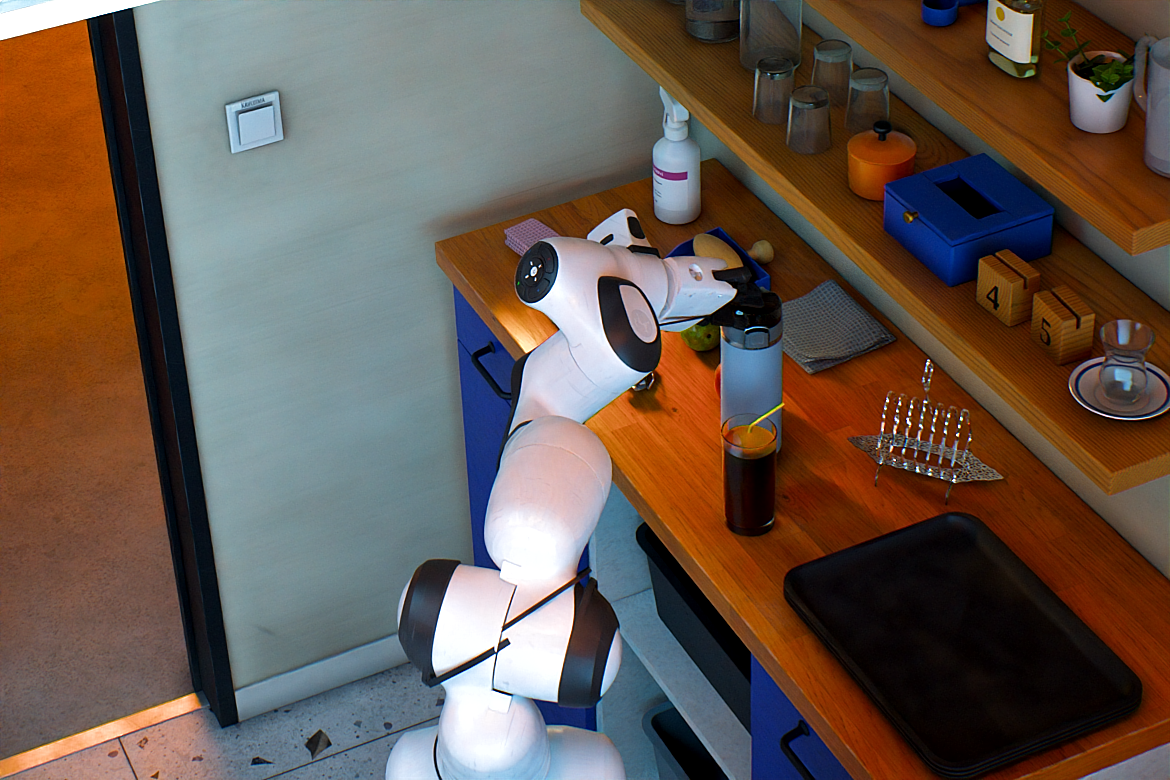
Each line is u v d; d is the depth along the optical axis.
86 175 5.732
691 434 3.281
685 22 3.500
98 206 5.609
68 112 5.996
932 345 3.365
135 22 3.460
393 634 4.198
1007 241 2.888
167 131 3.563
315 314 3.819
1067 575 2.980
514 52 3.733
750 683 3.233
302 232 3.737
